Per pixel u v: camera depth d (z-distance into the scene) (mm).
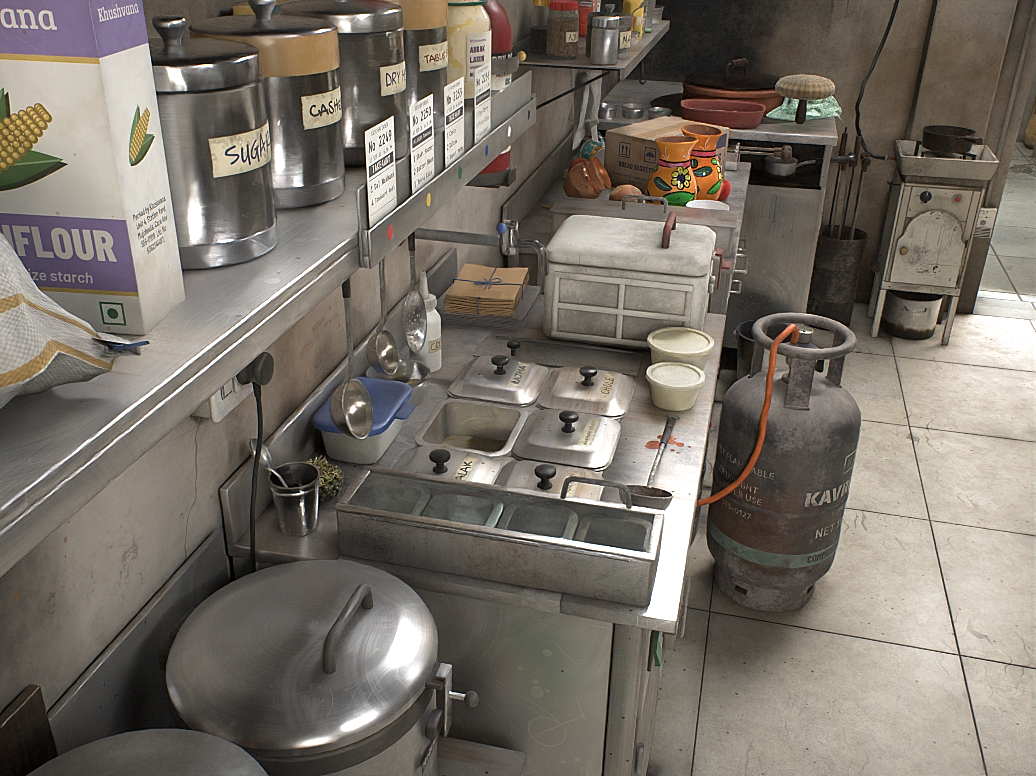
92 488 573
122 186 648
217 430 1313
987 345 4125
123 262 670
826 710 2275
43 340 553
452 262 2209
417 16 1209
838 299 4167
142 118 669
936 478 3183
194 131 763
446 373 1859
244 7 1170
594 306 1935
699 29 4191
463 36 1387
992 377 3853
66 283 682
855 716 2261
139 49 660
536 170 2962
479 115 1224
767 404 2261
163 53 758
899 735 2214
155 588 1216
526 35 2672
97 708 1107
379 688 1053
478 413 1750
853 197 4334
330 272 860
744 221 3590
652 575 1242
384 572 1236
